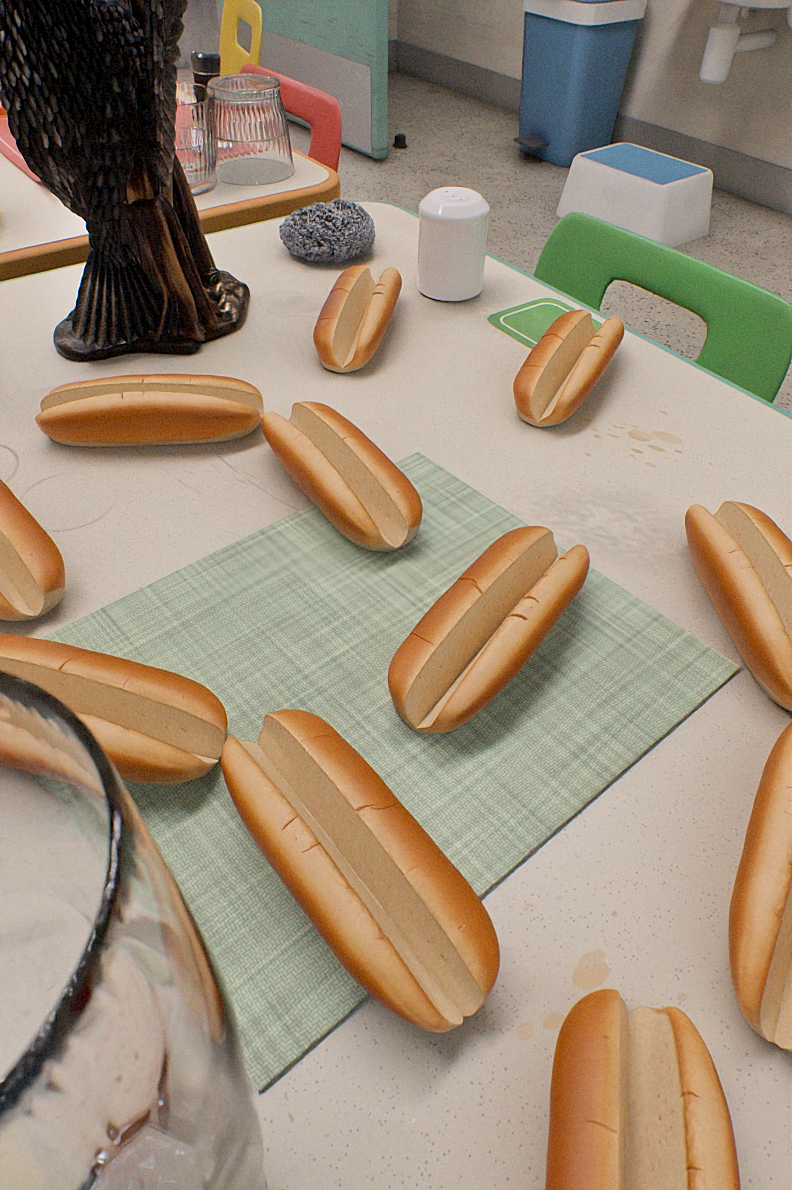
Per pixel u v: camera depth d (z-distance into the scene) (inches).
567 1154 8.76
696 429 20.74
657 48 90.20
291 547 17.15
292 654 15.04
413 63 122.65
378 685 14.55
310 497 17.72
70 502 18.29
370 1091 10.12
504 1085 10.19
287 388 21.87
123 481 18.86
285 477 19.06
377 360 23.00
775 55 80.39
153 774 12.27
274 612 15.80
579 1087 9.22
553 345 21.20
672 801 13.09
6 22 17.67
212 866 12.08
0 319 24.42
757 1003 10.17
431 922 10.63
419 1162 9.61
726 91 85.80
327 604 15.97
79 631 15.37
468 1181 9.48
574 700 14.37
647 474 19.34
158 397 18.90
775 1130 9.89
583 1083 9.24
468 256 24.64
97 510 18.10
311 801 12.42
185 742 13.22
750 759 13.68
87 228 20.98
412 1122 9.89
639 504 18.52
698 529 16.21
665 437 20.46
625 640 15.41
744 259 76.96
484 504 18.27
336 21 90.15
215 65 33.95
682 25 86.86
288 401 21.41
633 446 20.16
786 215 85.14
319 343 22.00
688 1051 9.50
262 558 16.89
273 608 15.87
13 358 22.79
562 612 14.54
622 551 17.37
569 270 30.03
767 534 16.00
